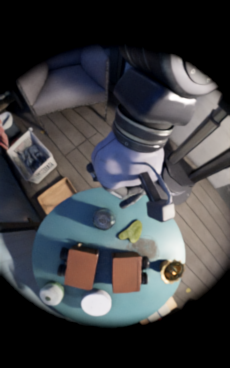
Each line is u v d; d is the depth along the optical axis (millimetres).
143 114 81
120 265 336
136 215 439
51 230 406
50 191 1116
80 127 1317
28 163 1085
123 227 427
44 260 376
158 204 114
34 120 1317
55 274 367
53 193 1122
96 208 436
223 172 1033
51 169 1160
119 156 129
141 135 104
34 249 383
